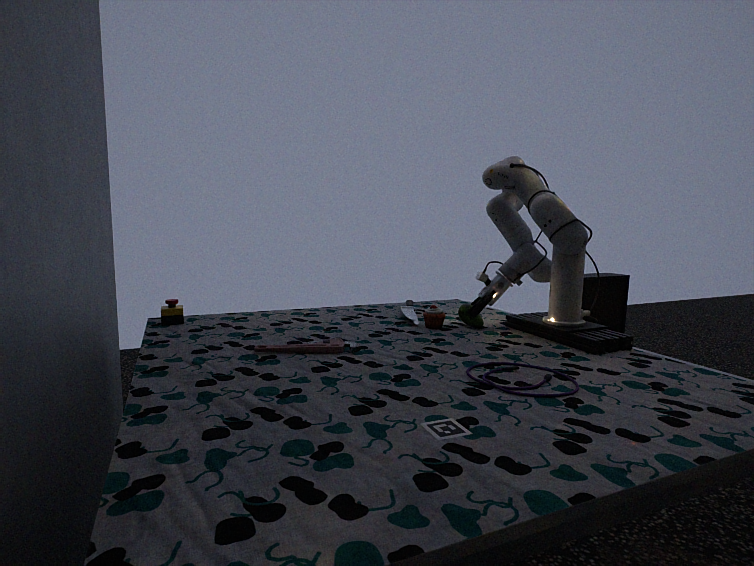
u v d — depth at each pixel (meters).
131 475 0.620
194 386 0.956
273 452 0.689
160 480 0.610
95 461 1.185
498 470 0.649
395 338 1.384
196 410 0.835
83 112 1.239
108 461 1.419
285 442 0.720
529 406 0.881
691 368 1.139
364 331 1.466
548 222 1.310
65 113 1.000
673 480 0.651
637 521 1.971
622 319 3.343
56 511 0.778
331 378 1.019
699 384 1.023
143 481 0.607
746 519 1.998
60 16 0.992
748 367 4.211
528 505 0.569
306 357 1.174
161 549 0.482
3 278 0.574
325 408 0.855
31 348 0.678
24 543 0.609
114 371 1.672
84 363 1.092
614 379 1.046
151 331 1.416
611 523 0.622
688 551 1.793
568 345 1.325
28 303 0.673
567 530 0.587
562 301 1.386
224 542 0.494
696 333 5.540
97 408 1.254
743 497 2.161
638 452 0.709
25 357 0.648
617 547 1.809
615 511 0.623
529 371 1.093
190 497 0.573
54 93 0.902
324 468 0.646
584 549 1.794
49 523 0.732
